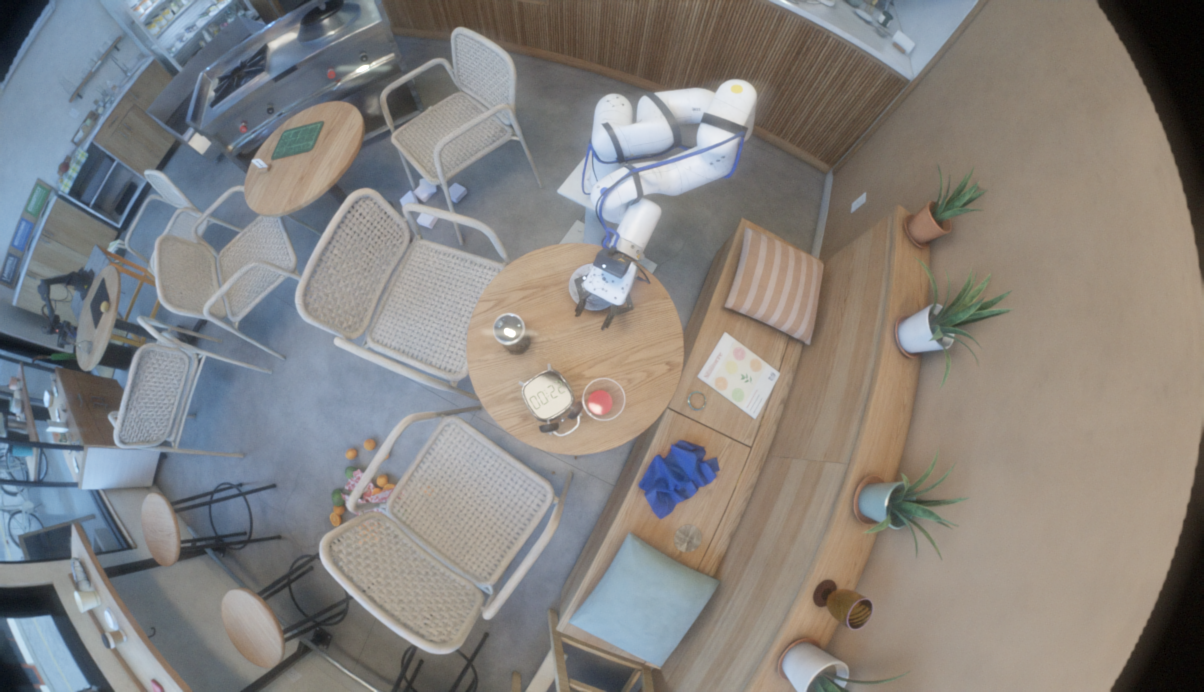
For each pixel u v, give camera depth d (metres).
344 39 1.227
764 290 1.183
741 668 0.699
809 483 0.881
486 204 1.871
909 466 0.689
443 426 1.185
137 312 1.761
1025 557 0.293
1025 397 0.418
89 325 0.963
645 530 1.135
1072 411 0.294
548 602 1.458
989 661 0.249
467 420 1.632
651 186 0.681
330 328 1.053
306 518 1.515
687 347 1.417
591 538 1.396
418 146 1.453
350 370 1.678
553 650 1.137
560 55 2.063
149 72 1.381
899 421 0.744
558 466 1.592
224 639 1.014
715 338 1.273
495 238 1.165
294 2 2.218
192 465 1.545
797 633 0.640
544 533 0.928
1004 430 0.450
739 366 1.245
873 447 0.732
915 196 0.989
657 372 0.928
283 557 1.463
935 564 0.485
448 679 1.358
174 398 1.204
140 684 0.451
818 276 1.211
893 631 0.489
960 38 0.692
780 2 1.133
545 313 0.960
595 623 0.970
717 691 0.714
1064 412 0.313
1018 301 0.484
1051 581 0.217
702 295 1.597
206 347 1.702
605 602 0.982
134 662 0.480
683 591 0.976
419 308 1.295
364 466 1.580
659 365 0.932
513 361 0.933
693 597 0.973
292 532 1.496
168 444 1.564
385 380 1.668
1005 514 0.377
